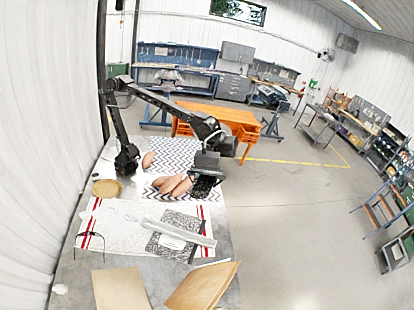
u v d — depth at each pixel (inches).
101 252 23.71
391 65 70.33
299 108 210.64
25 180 16.04
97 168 38.85
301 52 152.28
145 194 34.30
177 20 142.75
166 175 38.89
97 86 36.77
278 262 51.78
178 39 158.72
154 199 33.65
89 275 20.17
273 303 37.74
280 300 38.24
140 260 23.53
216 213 32.03
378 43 74.68
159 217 30.29
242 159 95.04
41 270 17.04
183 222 29.39
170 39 159.32
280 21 128.96
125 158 33.74
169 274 22.01
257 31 143.31
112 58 173.95
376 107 111.38
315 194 82.79
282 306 35.96
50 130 21.73
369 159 128.32
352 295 29.48
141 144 47.83
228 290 19.83
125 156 33.54
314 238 59.33
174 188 34.12
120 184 34.71
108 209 30.40
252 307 37.69
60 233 24.88
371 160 124.83
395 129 87.65
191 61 176.01
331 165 109.49
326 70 161.93
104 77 37.86
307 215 70.59
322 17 108.23
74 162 29.25
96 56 31.63
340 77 162.66
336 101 168.74
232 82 173.27
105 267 21.74
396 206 69.91
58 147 24.57
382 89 96.71
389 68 75.41
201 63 177.22
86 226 26.93
